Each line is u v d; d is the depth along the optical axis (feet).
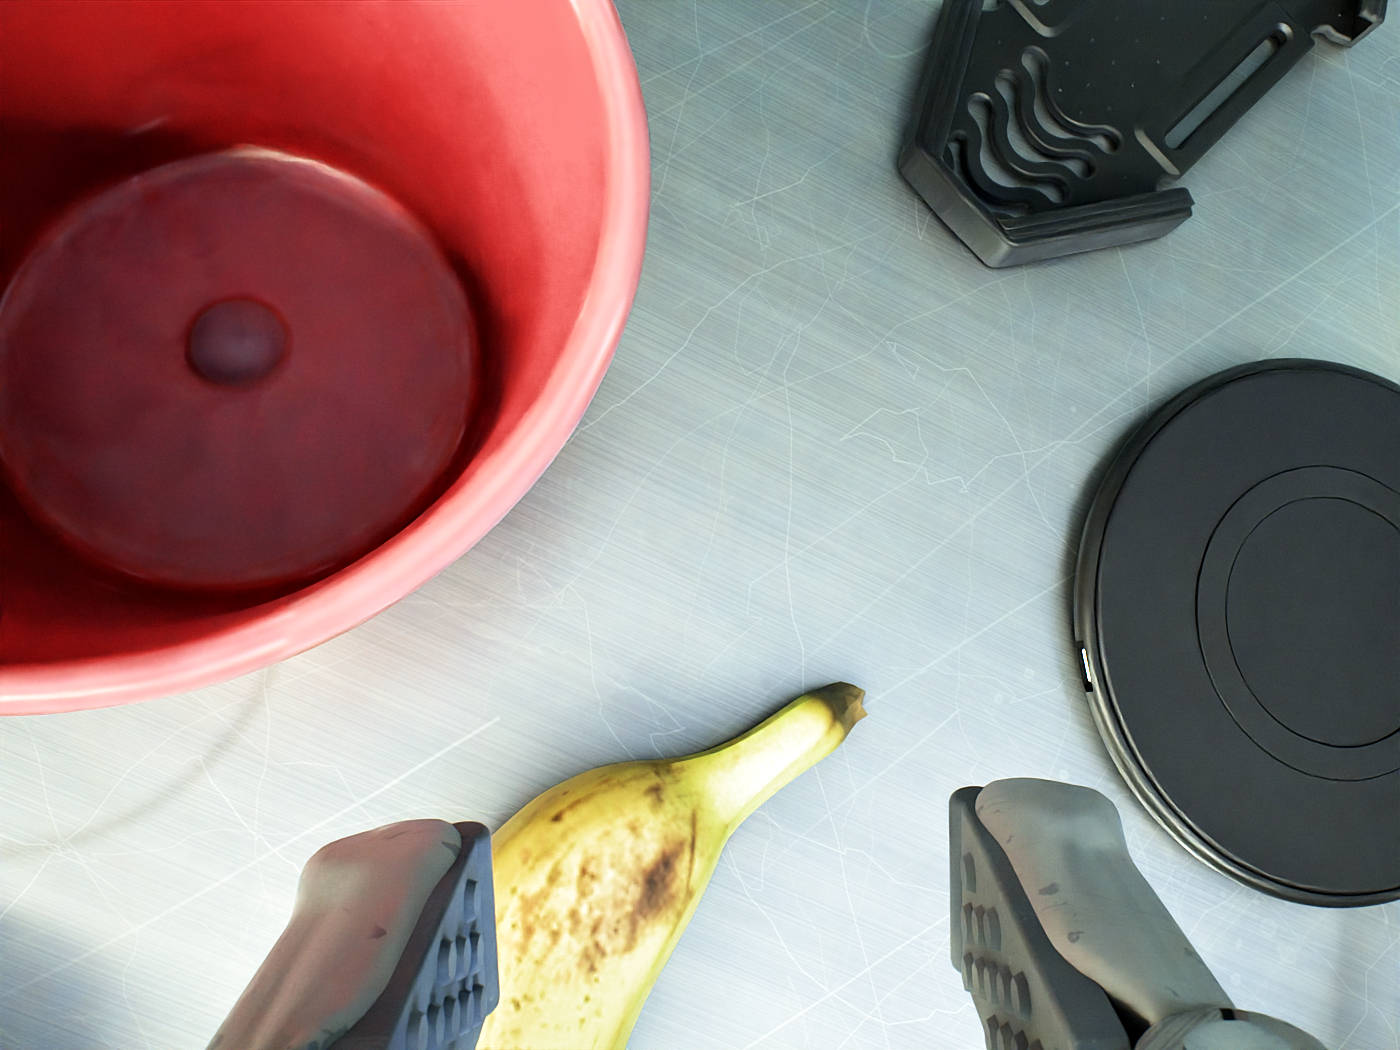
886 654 0.764
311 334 0.694
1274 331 0.880
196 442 0.669
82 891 0.639
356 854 0.327
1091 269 0.855
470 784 0.693
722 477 0.764
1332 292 0.898
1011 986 0.294
